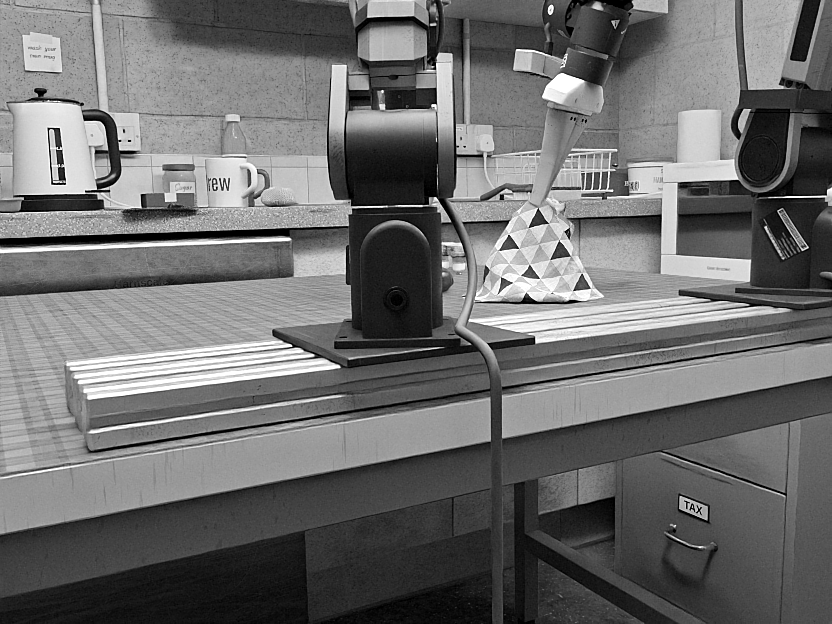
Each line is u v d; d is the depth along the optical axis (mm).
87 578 425
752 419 668
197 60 1971
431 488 523
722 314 666
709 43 2297
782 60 2099
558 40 2485
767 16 2126
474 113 2369
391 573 1823
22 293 1298
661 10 2277
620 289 1120
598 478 2011
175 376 462
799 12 699
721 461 1604
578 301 999
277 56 2066
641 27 2518
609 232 1937
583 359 577
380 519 1718
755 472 1535
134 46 1898
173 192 1877
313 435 467
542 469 566
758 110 723
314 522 485
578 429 578
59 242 1376
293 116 2104
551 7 998
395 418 492
